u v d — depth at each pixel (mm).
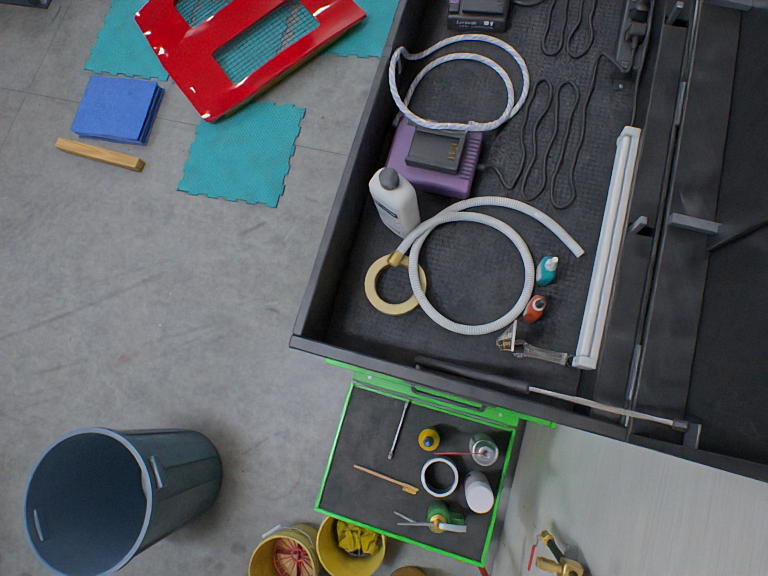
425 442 1145
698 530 629
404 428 1347
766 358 514
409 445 1335
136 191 2703
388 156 898
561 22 965
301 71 2746
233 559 2203
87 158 2796
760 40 694
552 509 1370
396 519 1297
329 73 2720
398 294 880
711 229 674
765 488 522
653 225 753
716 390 594
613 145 894
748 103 688
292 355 2384
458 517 1247
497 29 967
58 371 2518
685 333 676
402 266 889
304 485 2239
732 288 616
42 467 1756
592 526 1022
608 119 906
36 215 2753
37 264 2679
